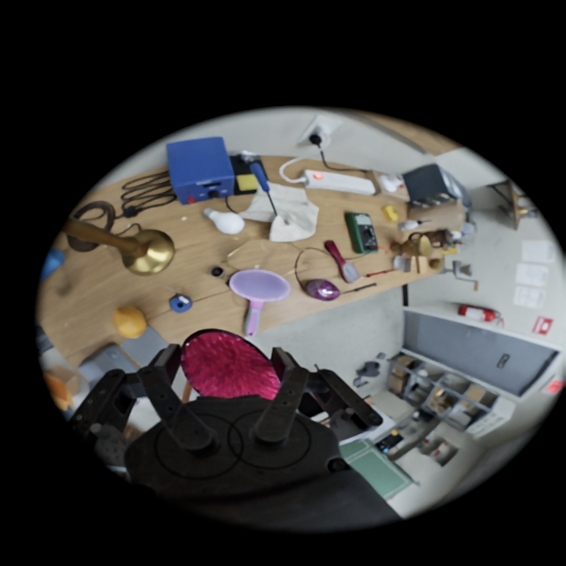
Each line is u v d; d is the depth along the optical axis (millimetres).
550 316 462
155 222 208
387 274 539
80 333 183
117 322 189
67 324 156
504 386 973
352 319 1746
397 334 2289
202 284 312
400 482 950
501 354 1018
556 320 412
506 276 753
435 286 1513
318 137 164
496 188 256
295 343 1536
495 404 900
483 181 245
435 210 379
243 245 319
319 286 388
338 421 65
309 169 285
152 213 194
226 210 267
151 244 207
